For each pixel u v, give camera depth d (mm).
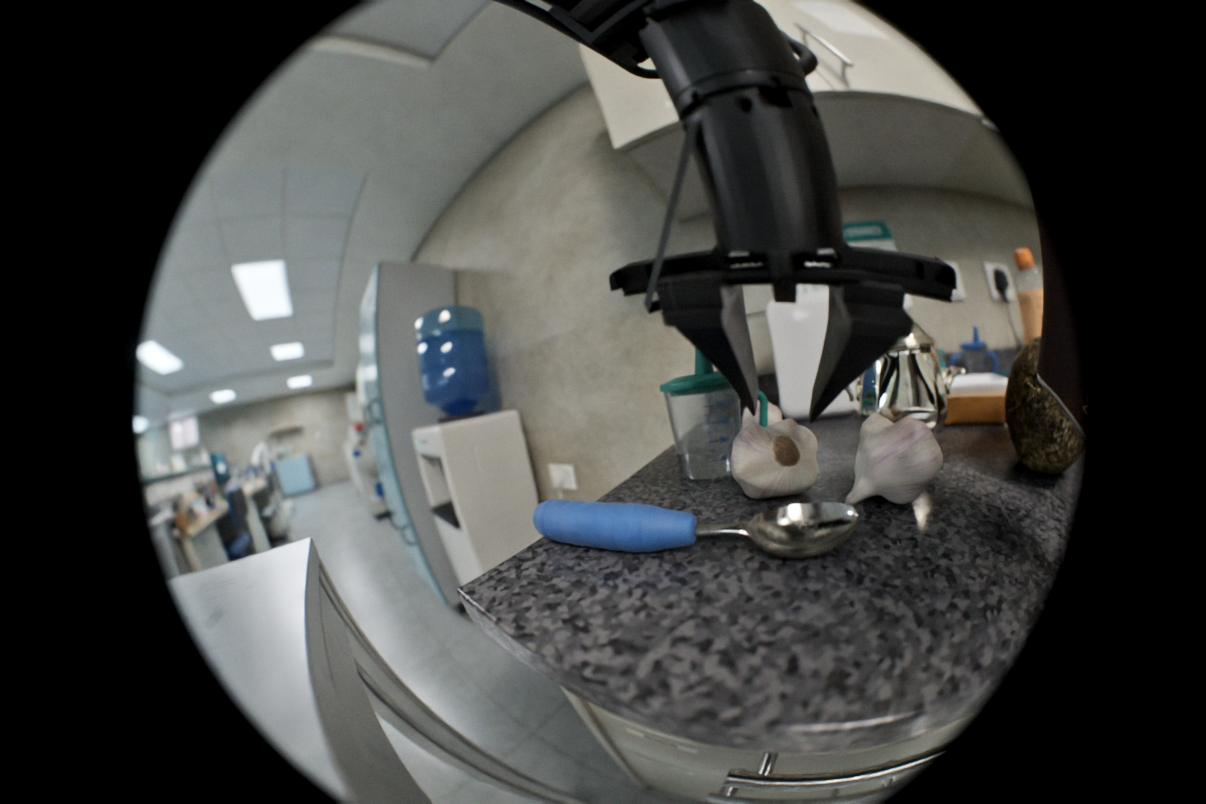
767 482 153
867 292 67
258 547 672
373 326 850
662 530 128
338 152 411
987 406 89
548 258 833
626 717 57
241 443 2045
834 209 54
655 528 129
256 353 1504
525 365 962
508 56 369
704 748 88
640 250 658
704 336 109
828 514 109
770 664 52
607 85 285
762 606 79
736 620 77
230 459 1681
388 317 905
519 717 468
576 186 726
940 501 73
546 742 376
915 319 316
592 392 815
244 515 540
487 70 412
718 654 64
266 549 797
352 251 1180
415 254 1580
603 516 143
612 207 675
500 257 974
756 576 98
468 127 706
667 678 59
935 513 69
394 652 635
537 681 643
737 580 100
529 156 819
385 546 1661
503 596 112
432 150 755
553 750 347
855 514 94
